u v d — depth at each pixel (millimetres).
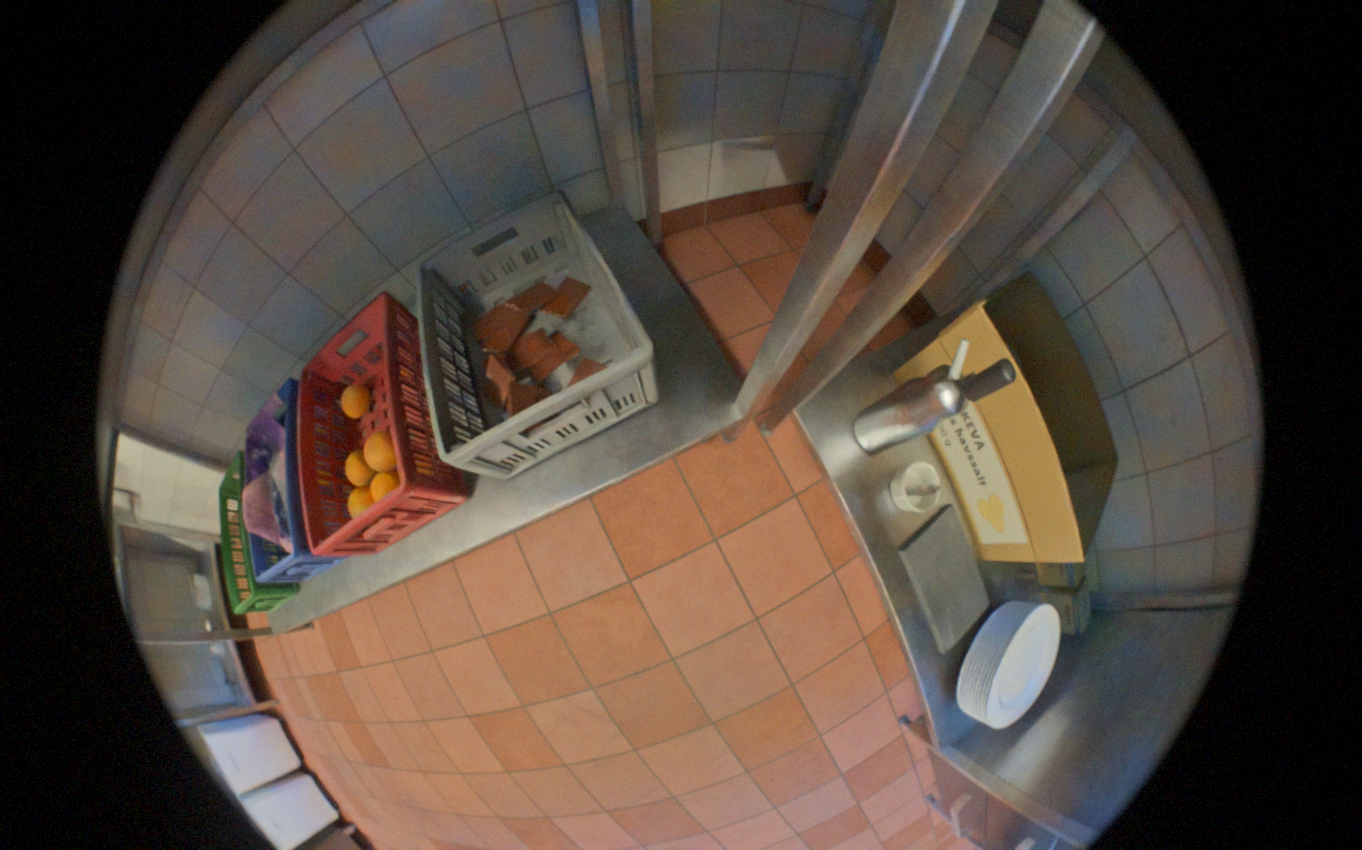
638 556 666
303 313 400
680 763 526
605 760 524
